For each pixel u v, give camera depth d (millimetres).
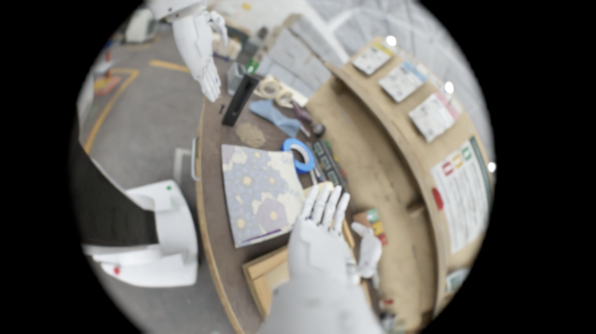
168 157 849
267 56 3002
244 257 167
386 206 434
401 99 358
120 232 89
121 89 589
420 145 330
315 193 198
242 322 99
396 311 229
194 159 271
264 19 2849
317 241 120
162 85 1046
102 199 62
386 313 231
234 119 277
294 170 340
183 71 1400
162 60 1166
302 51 2879
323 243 121
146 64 917
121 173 503
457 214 173
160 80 1044
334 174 438
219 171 218
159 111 925
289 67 3264
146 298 244
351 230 415
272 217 236
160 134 863
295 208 286
